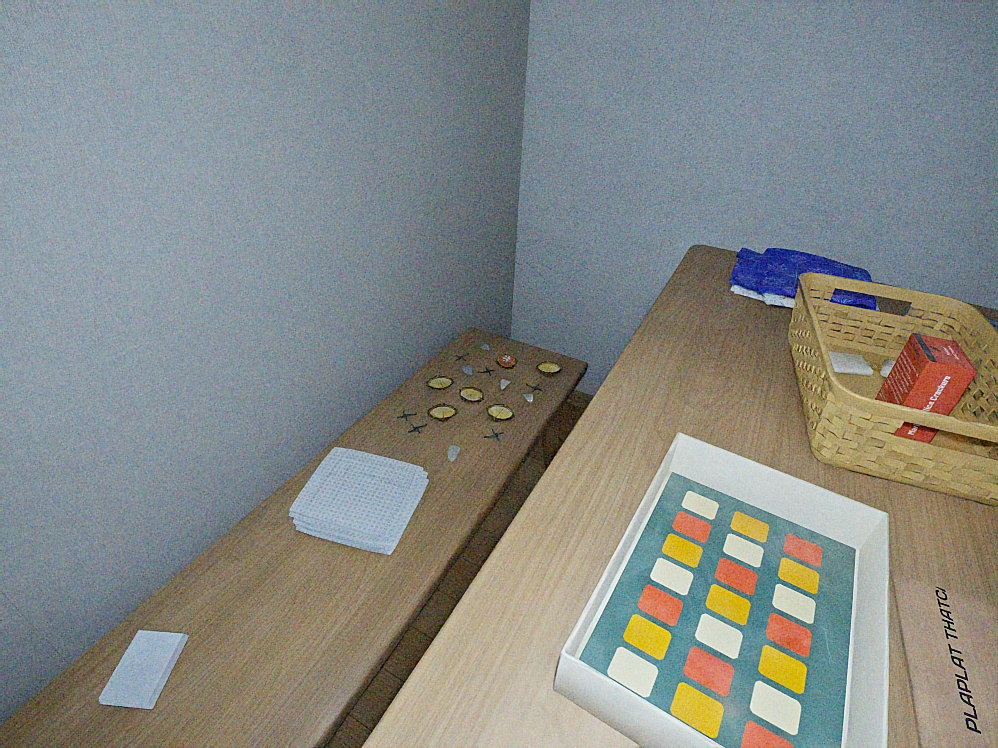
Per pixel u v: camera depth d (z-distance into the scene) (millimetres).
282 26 668
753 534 441
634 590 393
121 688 565
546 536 442
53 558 608
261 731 550
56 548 608
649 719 289
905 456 481
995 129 908
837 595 393
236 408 800
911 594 398
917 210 1030
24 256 496
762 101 1074
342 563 734
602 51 1179
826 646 358
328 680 600
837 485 502
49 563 605
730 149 1150
